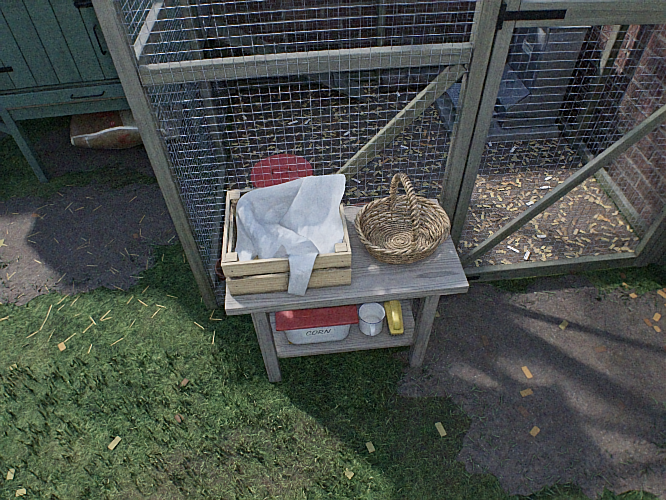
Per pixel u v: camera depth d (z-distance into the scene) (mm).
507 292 1816
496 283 1849
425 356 1638
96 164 2424
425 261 1253
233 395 1557
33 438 1462
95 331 1737
